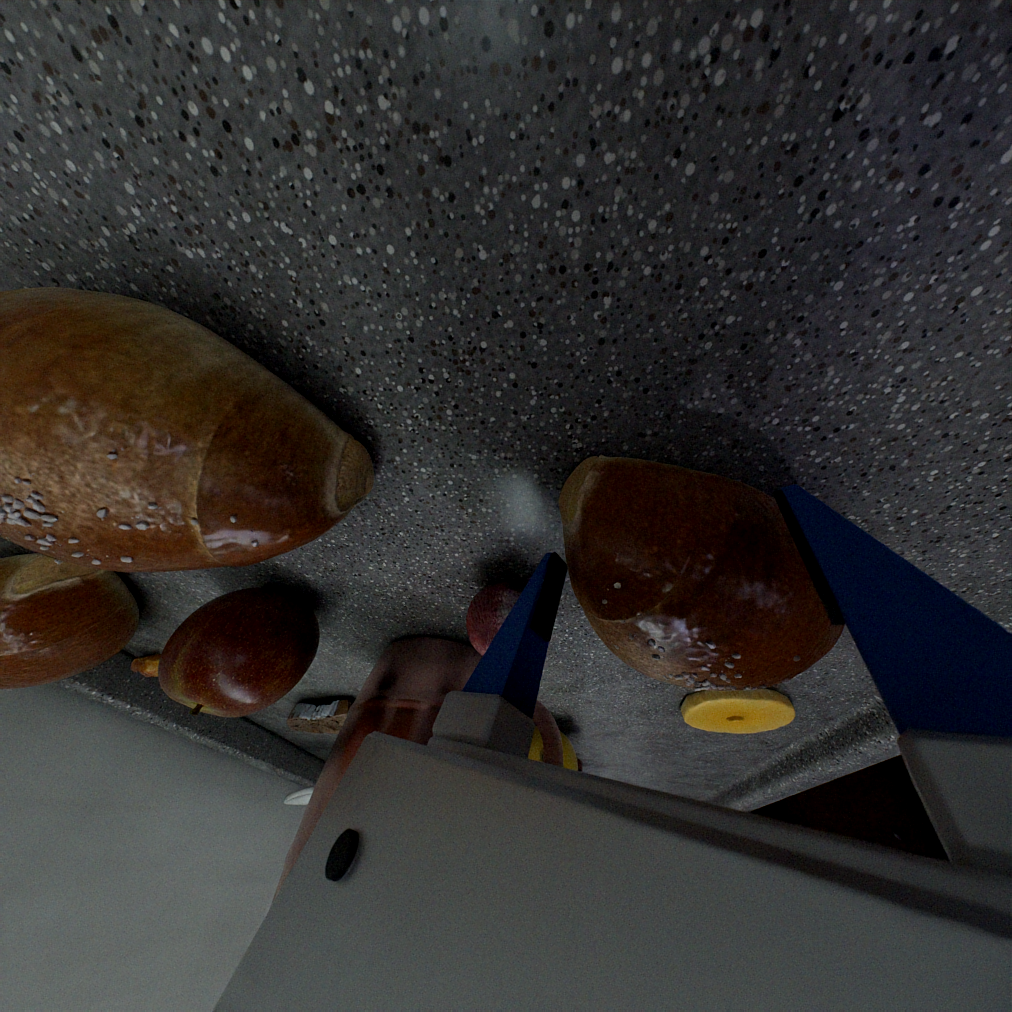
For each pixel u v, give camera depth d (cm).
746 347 8.6
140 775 29.3
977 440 9.7
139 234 8.2
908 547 12.6
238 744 36.8
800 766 27.5
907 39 5.4
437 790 5.3
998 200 6.5
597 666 21.6
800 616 7.7
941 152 6.2
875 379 8.9
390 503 13.5
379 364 9.8
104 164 7.3
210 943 35.3
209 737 33.8
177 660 14.0
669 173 6.7
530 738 8.4
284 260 8.2
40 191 7.8
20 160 7.4
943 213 6.7
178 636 14.5
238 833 38.4
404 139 6.7
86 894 25.9
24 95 6.8
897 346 8.3
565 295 8.2
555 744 16.4
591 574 8.5
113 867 27.5
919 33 5.4
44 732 23.7
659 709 25.5
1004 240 6.9
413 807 5.3
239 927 38.6
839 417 9.6
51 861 24.1
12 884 22.3
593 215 7.2
